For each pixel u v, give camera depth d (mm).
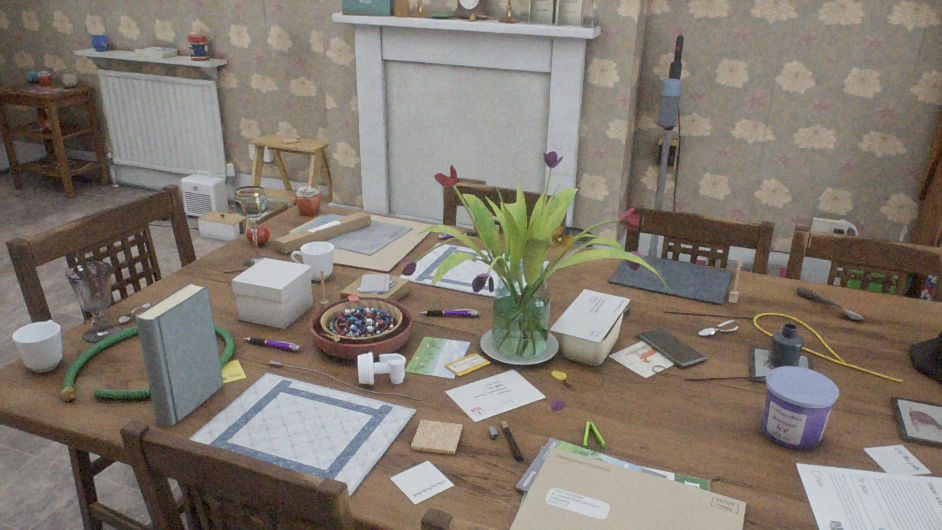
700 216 2067
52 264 3775
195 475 1144
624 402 1450
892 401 1456
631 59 3226
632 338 1678
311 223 2288
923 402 1454
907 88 3109
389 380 1506
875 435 1366
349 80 3764
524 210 1548
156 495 1212
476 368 1546
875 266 1942
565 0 3210
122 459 1322
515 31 3213
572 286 1917
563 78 3316
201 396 1419
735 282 1829
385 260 2032
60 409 1402
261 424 1360
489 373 1536
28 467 2371
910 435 1357
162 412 1347
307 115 4228
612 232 3559
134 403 1422
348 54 3711
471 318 1752
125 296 2030
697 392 1485
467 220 3809
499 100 3503
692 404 1447
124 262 2018
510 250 1505
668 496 1195
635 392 1481
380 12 3431
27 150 5135
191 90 4377
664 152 3434
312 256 1873
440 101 3615
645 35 3406
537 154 3536
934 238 2915
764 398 1469
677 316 1775
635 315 1777
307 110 4216
